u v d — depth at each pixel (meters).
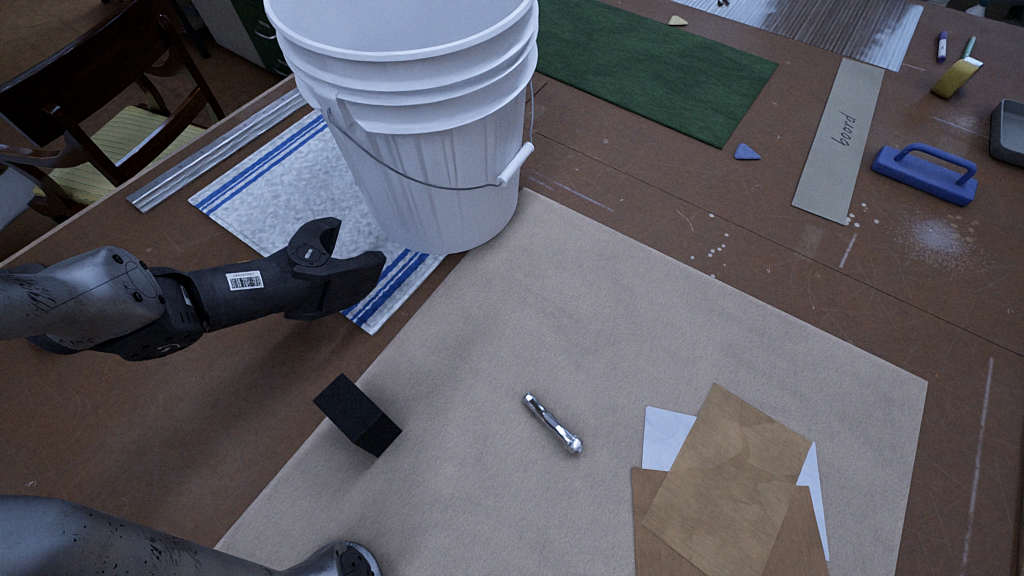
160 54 1.253
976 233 0.734
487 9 0.609
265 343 0.642
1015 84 0.936
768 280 0.690
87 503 0.535
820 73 0.962
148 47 1.207
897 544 0.504
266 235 0.739
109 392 0.606
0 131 2.231
